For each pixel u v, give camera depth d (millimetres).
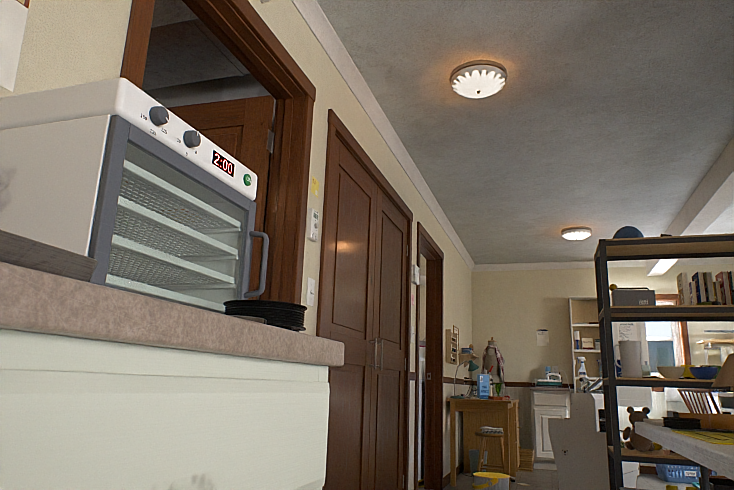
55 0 1138
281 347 662
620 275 6707
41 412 352
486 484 3845
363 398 2916
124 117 658
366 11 2409
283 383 685
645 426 2053
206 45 2288
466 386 6427
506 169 4078
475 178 4273
